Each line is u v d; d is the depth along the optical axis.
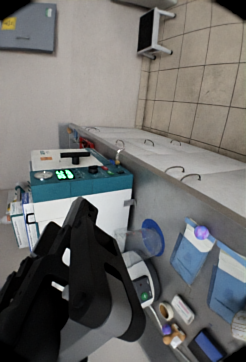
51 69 1.470
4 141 1.524
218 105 1.258
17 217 0.732
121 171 0.709
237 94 1.115
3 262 0.931
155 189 0.613
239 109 1.122
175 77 1.583
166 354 0.600
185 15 1.343
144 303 0.624
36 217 0.576
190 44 1.370
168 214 0.568
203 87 1.342
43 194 0.557
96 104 1.789
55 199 0.584
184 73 1.484
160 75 1.753
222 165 0.922
